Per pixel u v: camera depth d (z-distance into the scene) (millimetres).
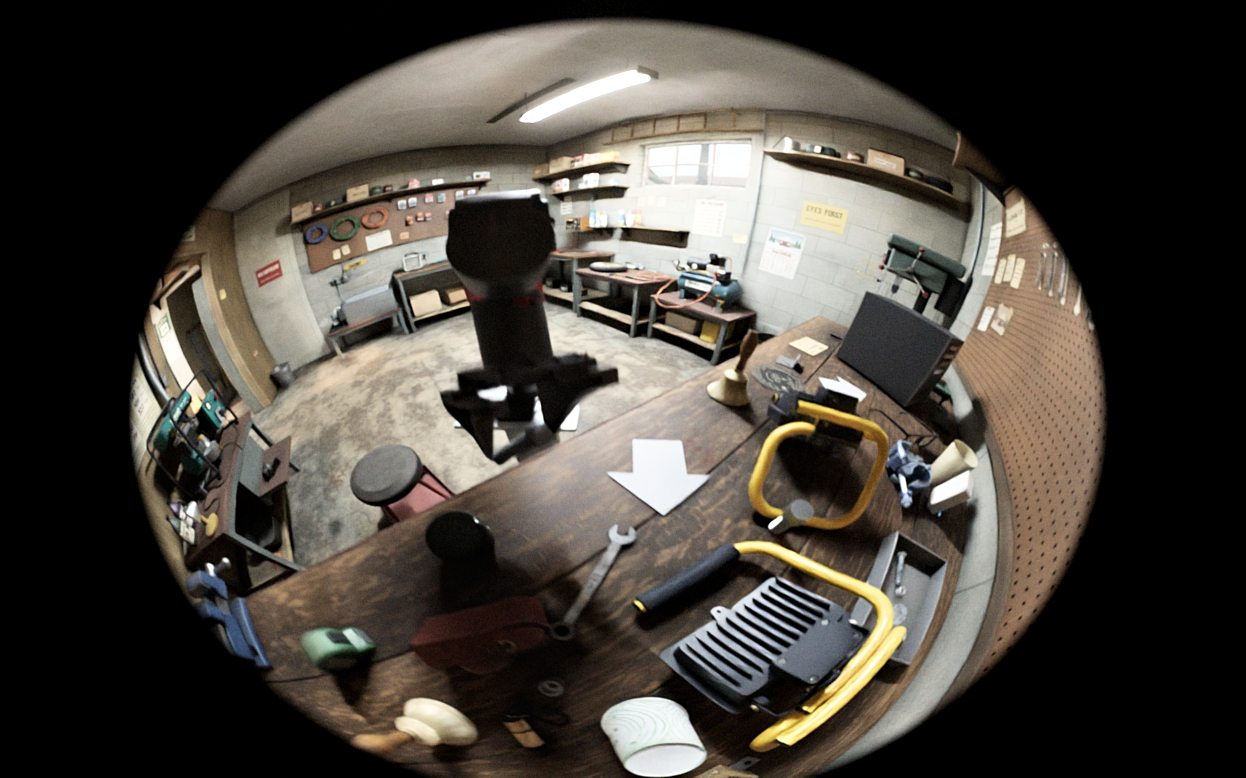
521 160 2296
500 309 184
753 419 478
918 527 276
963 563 189
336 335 2109
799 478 374
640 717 100
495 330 189
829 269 1533
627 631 210
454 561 222
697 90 646
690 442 428
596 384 229
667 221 2204
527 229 119
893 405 550
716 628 163
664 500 342
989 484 245
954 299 711
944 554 220
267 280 1250
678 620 221
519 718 100
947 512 285
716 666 121
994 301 345
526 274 127
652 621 220
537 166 2379
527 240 121
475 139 1560
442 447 1468
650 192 2071
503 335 190
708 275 2005
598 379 226
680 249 2331
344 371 2119
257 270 1046
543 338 208
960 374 569
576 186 2553
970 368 509
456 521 253
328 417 1581
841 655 83
